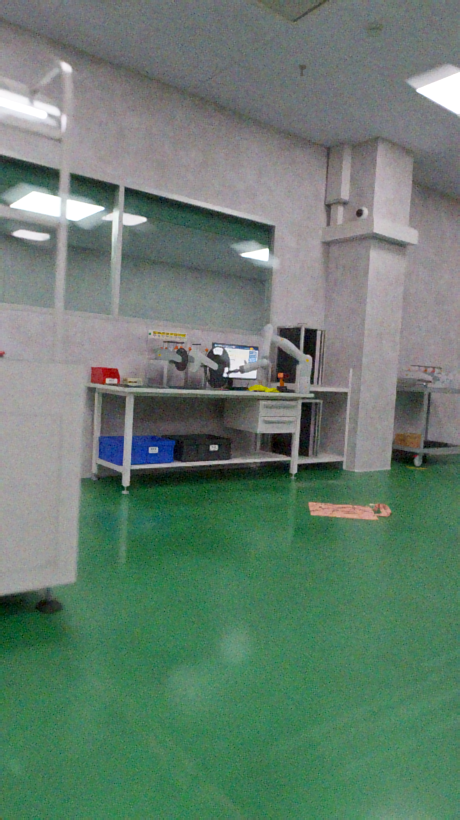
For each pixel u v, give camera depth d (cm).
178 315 717.8
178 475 496.2
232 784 129.3
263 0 362.6
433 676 182.2
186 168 496.0
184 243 588.2
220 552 293.6
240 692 166.6
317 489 471.6
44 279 616.3
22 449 198.3
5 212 207.1
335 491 467.8
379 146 556.8
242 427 500.1
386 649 198.7
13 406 195.3
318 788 129.6
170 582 248.6
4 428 194.1
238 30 395.8
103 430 470.2
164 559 277.8
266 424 487.9
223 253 627.2
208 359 465.1
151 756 137.0
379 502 435.9
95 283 650.4
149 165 475.2
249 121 531.1
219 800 124.2
